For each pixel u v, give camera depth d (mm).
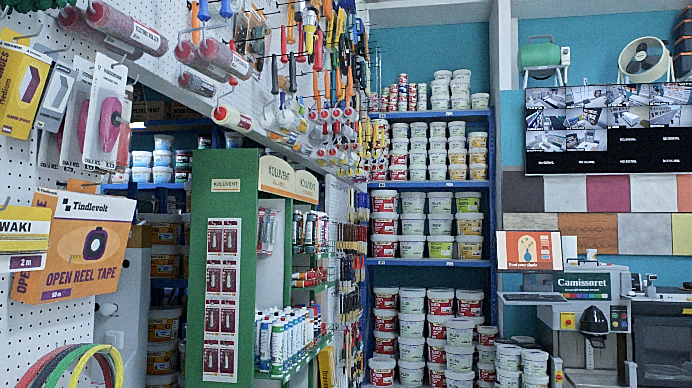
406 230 5972
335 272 3944
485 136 5596
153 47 1268
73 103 1070
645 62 5142
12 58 906
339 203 4105
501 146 5052
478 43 6294
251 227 2182
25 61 910
